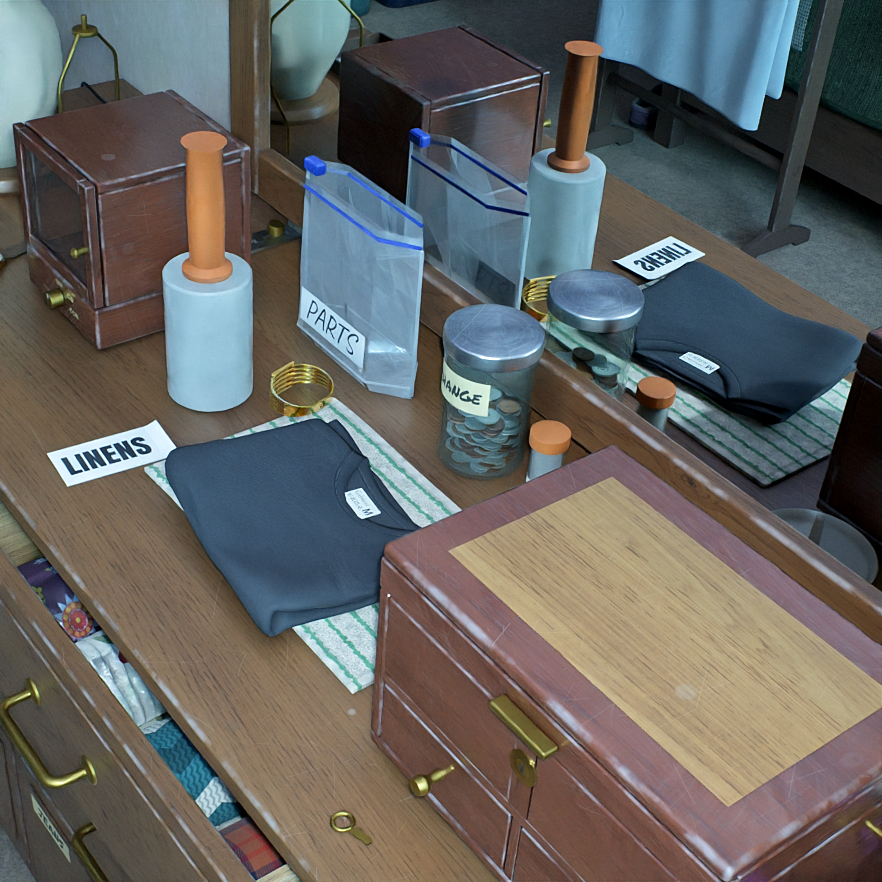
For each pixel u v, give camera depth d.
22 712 1.273
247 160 1.381
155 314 1.409
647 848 0.792
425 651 0.919
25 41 1.534
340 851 0.958
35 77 1.557
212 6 1.685
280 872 1.014
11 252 1.525
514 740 0.866
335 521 1.191
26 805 1.629
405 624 0.929
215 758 1.017
